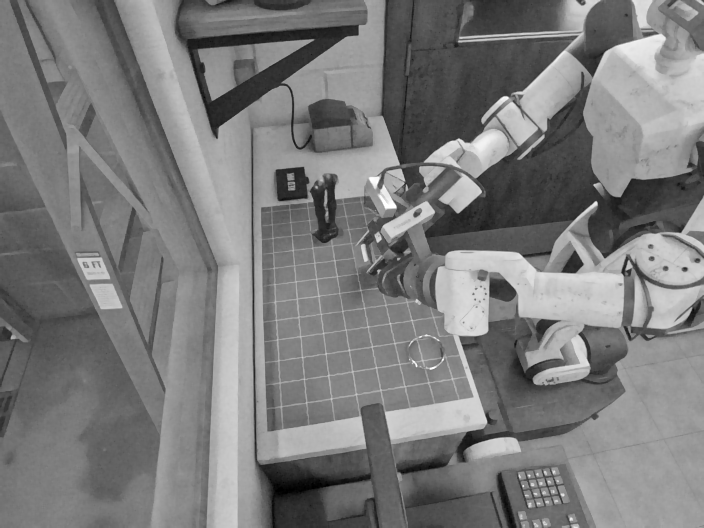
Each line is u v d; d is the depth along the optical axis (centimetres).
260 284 101.9
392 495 48.0
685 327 57.8
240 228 96.0
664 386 181.0
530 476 89.6
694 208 95.0
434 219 88.8
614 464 161.8
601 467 161.3
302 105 140.6
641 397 178.1
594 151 92.8
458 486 90.9
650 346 192.9
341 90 138.7
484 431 149.6
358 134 130.1
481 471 92.7
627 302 54.2
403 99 144.1
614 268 104.6
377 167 128.4
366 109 145.4
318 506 88.7
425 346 91.5
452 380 86.7
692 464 161.1
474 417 82.1
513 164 174.4
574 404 159.5
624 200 88.3
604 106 82.3
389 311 97.0
